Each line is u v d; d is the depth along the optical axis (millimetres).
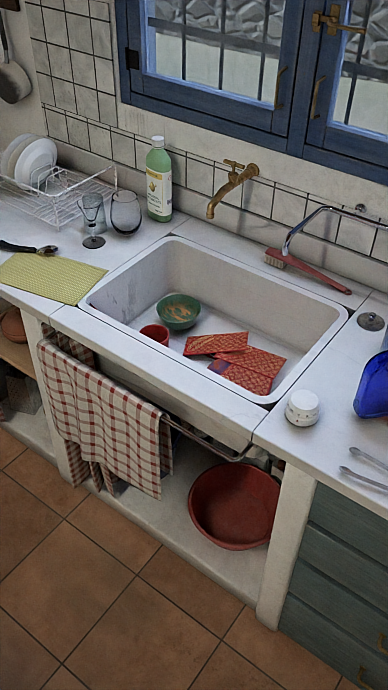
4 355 1954
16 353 1962
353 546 1249
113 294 1605
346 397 1269
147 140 1771
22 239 1710
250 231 1704
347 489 1111
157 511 1969
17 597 1822
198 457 2133
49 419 1903
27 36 1851
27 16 1792
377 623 1331
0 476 2146
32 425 2233
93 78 1767
